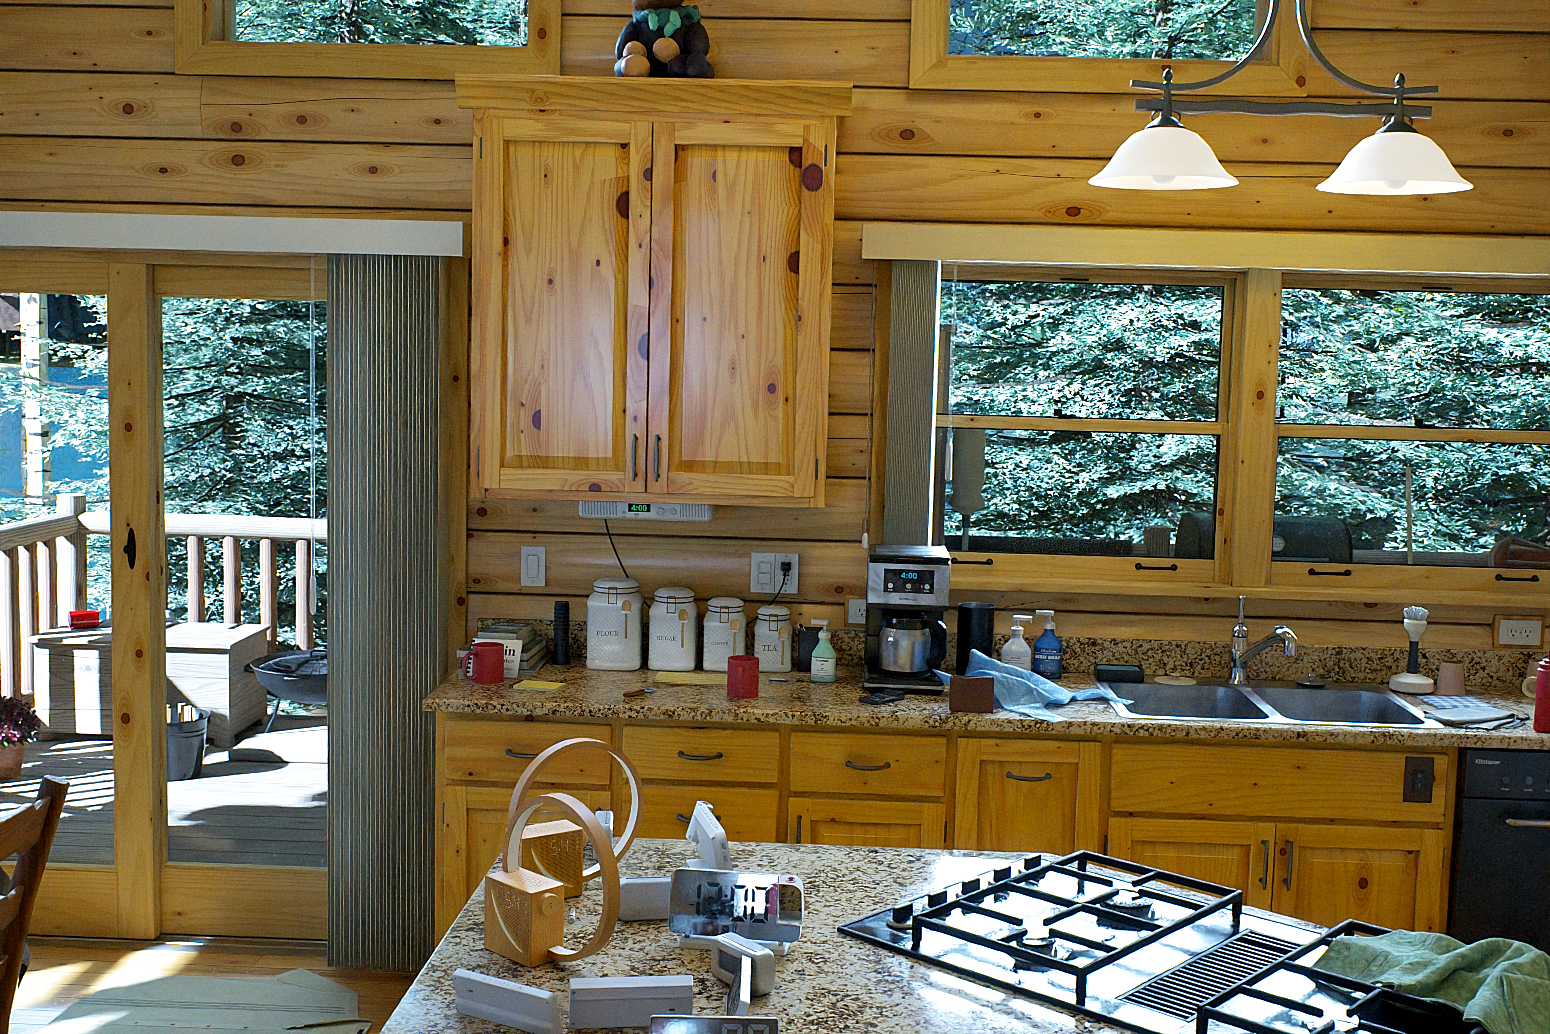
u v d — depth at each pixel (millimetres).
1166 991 2339
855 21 4557
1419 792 4065
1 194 4686
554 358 4332
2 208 4685
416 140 4627
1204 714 4515
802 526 4679
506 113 4294
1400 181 3949
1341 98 4522
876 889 2760
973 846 4126
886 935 2523
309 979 4648
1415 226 4538
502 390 4359
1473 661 4608
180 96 4626
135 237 4507
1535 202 4503
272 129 4632
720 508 4677
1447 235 4542
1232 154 4538
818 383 4329
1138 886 2685
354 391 4549
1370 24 4493
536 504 4697
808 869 2856
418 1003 2242
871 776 4119
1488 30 4487
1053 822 4114
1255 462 4587
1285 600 4641
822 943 2505
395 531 4600
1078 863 2828
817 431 4342
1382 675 4622
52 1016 4371
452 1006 2235
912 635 4312
